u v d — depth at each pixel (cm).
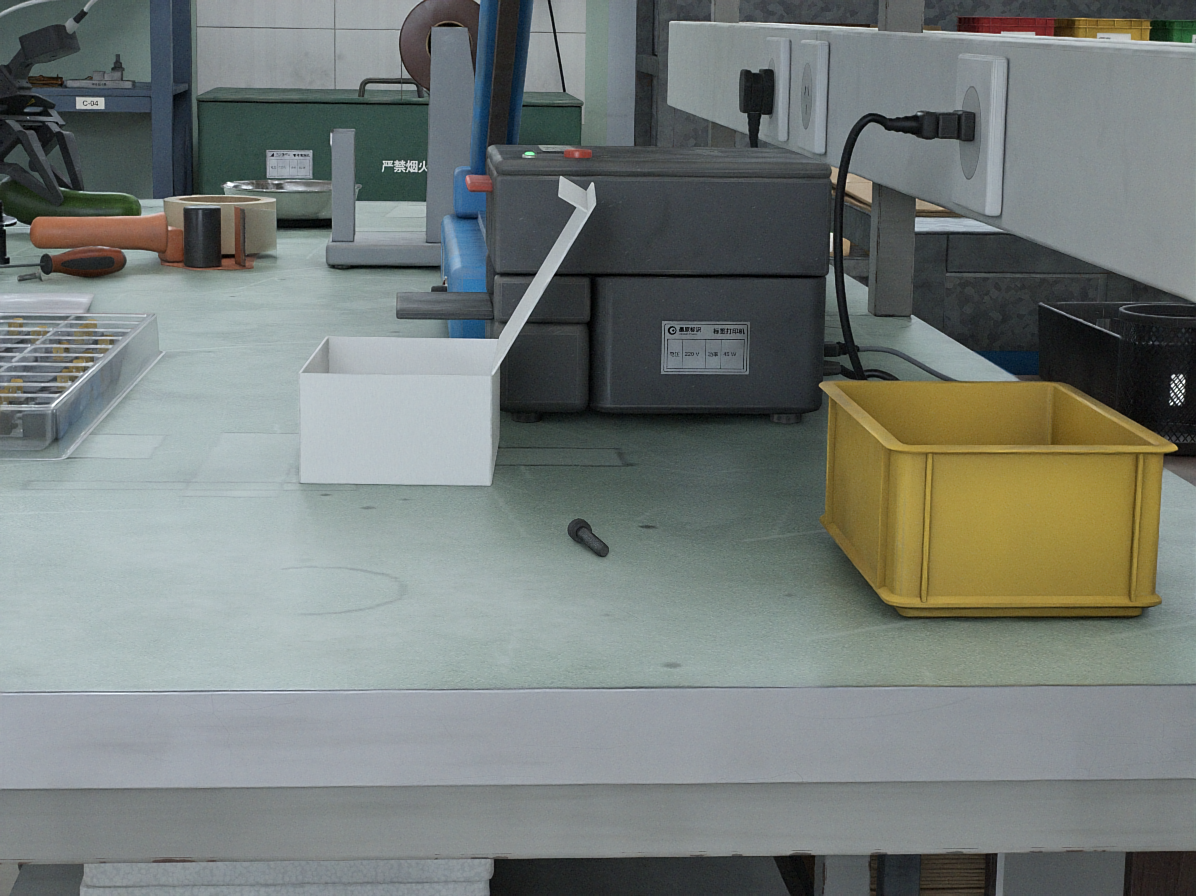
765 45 210.9
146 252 226.5
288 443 129.4
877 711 84.3
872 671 86.5
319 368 126.5
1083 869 186.6
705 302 135.7
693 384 136.5
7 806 84.8
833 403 105.9
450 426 118.2
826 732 84.3
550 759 83.7
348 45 525.7
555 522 110.6
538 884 237.6
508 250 134.3
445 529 108.8
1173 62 99.2
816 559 104.0
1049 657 88.8
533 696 83.2
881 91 159.8
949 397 108.2
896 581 93.4
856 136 130.0
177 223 220.7
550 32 528.7
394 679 84.4
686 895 235.3
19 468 121.2
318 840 85.9
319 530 108.1
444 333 173.9
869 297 189.5
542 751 83.6
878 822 87.5
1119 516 93.4
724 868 242.9
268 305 188.3
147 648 87.9
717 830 87.1
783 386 136.9
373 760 83.2
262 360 159.3
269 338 169.8
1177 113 98.7
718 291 135.6
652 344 135.9
